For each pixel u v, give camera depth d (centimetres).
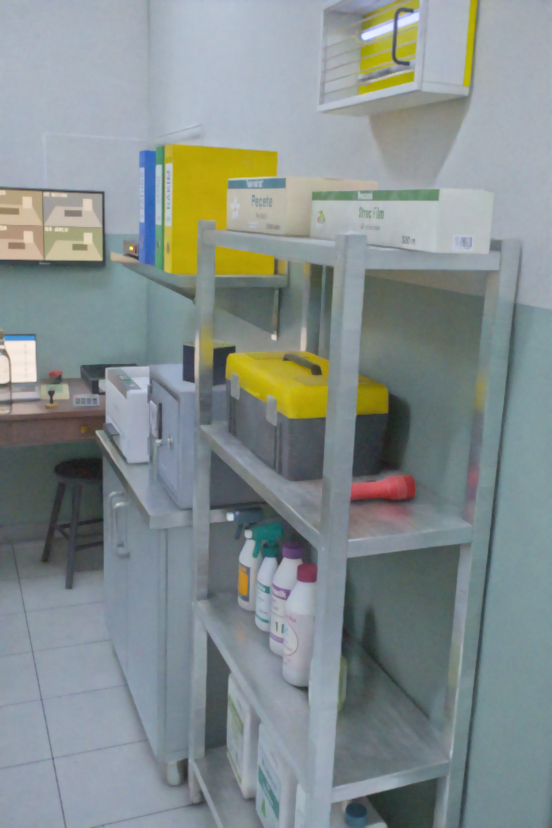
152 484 220.9
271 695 164.3
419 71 133.0
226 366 184.8
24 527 378.3
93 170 353.7
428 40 132.4
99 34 342.1
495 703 140.8
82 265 355.0
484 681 143.5
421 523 136.3
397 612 171.4
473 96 138.1
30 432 310.7
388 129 165.0
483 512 135.9
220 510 205.7
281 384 155.2
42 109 340.9
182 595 207.4
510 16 128.2
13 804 214.1
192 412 198.0
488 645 141.9
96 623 307.9
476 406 133.5
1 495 371.8
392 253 119.1
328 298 195.2
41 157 345.0
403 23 148.3
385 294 169.5
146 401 234.3
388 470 163.8
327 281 195.3
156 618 208.3
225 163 209.8
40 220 344.4
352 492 143.6
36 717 250.5
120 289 369.7
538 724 130.3
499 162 132.5
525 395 129.3
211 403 191.8
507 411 133.8
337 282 118.7
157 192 220.3
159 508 203.6
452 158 144.7
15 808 212.7
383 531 132.2
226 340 269.9
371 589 181.9
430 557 158.2
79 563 358.6
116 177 357.8
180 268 211.2
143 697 229.3
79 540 382.9
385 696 165.5
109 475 263.7
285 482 154.1
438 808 150.8
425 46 132.5
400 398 165.8
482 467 133.7
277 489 150.0
